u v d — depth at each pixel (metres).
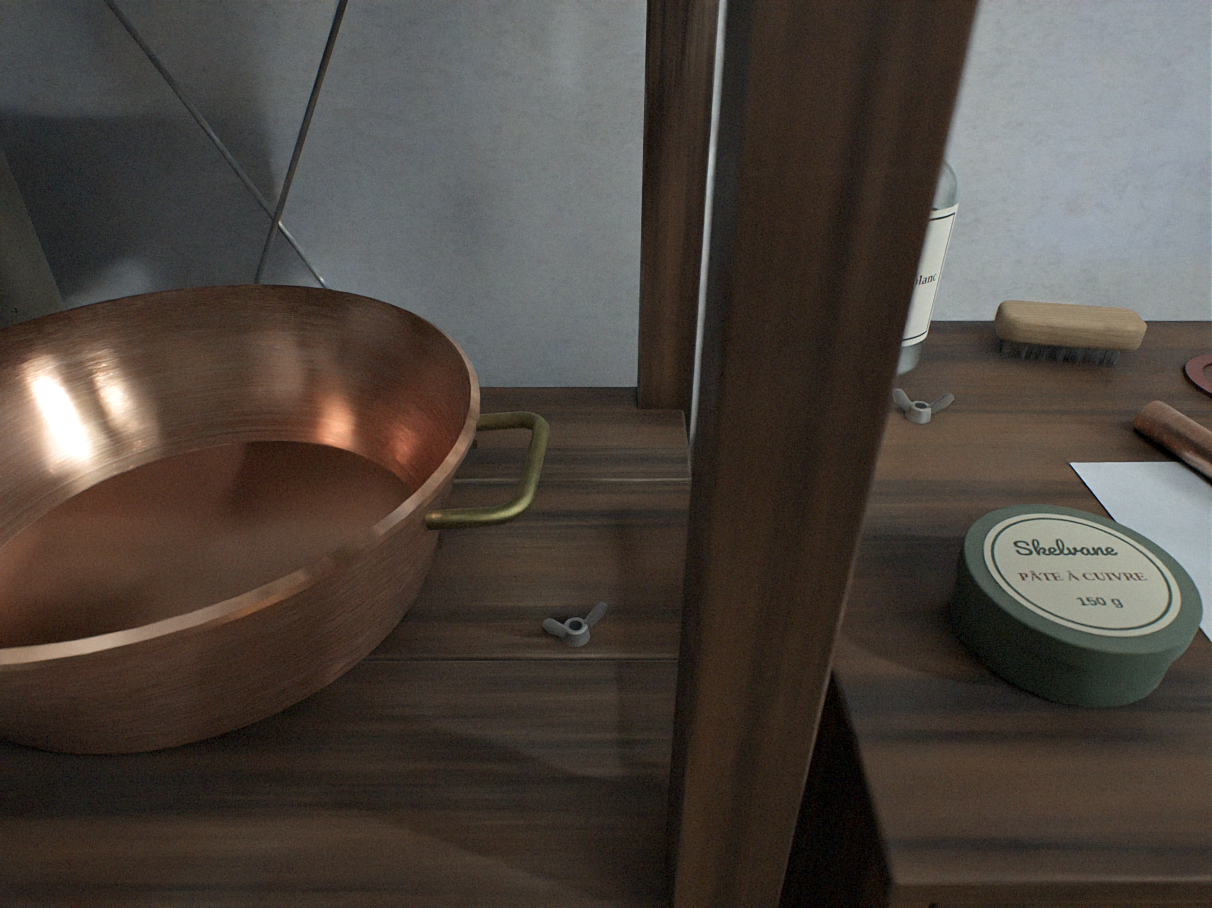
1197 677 0.375
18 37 0.703
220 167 0.764
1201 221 0.798
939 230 0.530
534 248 0.809
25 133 0.747
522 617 0.486
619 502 0.573
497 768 0.405
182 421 0.607
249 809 0.387
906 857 0.307
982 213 0.793
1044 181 0.776
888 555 0.440
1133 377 0.593
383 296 0.837
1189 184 0.778
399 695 0.440
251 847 0.372
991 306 0.847
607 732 0.422
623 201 0.784
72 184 0.772
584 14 0.696
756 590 0.238
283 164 0.763
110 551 0.525
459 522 0.421
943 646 0.389
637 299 0.840
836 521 0.224
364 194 0.779
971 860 0.306
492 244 0.807
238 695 0.395
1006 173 0.772
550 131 0.748
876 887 0.342
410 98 0.732
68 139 0.750
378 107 0.736
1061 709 0.360
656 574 0.516
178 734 0.401
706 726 0.273
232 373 0.608
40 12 0.692
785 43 0.158
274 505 0.563
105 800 0.391
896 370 0.199
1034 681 0.362
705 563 0.233
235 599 0.341
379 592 0.422
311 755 0.411
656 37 0.518
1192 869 0.303
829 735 0.414
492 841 0.375
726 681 0.260
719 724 0.272
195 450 0.615
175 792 0.394
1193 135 0.754
